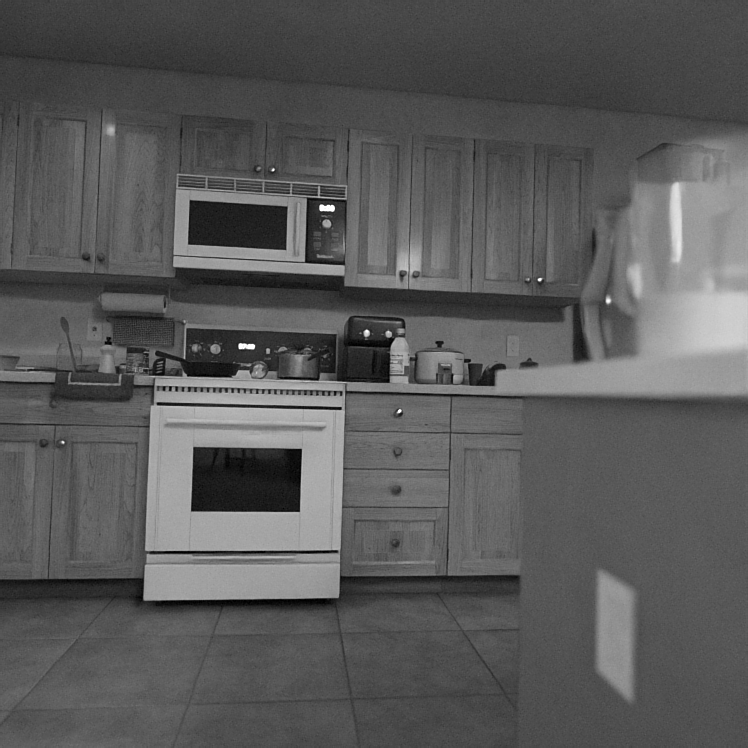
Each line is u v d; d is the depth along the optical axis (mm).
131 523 2326
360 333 2622
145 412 2337
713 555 490
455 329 3117
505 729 1519
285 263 2606
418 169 2785
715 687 483
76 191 2599
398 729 1505
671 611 542
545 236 2852
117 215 2619
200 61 2888
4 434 2272
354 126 3084
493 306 3146
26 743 1402
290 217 2613
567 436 763
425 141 2793
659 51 2696
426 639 2062
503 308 3152
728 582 472
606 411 668
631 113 3276
